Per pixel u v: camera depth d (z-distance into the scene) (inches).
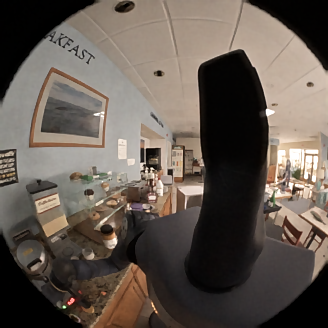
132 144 69.89
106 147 45.03
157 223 6.89
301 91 24.51
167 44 27.90
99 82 32.00
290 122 78.08
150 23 15.08
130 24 13.73
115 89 43.93
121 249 9.82
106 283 10.40
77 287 5.32
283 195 59.79
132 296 14.27
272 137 179.60
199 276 2.50
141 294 18.98
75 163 28.57
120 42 22.54
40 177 15.12
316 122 40.37
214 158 2.24
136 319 9.32
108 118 43.78
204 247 2.47
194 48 29.58
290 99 40.59
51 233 10.24
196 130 211.25
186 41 25.64
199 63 40.04
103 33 13.97
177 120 150.08
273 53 14.67
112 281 11.38
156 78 55.43
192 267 2.91
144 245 6.31
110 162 48.60
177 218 7.58
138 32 19.07
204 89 2.22
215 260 2.15
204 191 2.60
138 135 77.85
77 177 23.00
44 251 5.59
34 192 8.49
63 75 14.12
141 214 10.30
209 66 1.98
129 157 66.94
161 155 178.21
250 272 2.32
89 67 23.34
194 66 43.04
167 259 3.90
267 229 6.22
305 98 26.90
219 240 2.12
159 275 3.34
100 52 24.03
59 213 14.81
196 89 67.80
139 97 72.18
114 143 50.84
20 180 8.17
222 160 2.07
